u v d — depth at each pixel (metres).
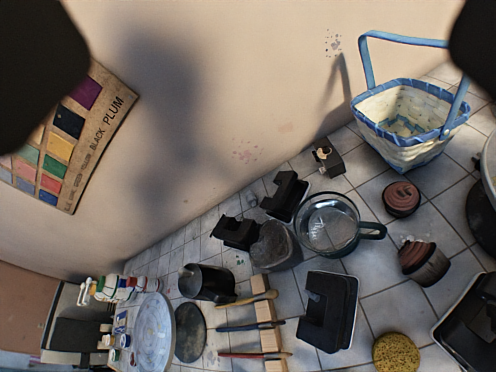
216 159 0.450
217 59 0.272
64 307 0.753
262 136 0.416
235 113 0.360
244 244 0.401
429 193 0.219
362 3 0.203
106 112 0.291
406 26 0.224
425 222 0.207
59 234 0.614
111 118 0.303
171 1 0.188
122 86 0.263
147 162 0.419
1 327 0.579
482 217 0.139
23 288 0.882
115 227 0.625
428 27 0.216
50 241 0.653
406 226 0.226
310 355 0.215
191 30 0.228
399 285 0.194
